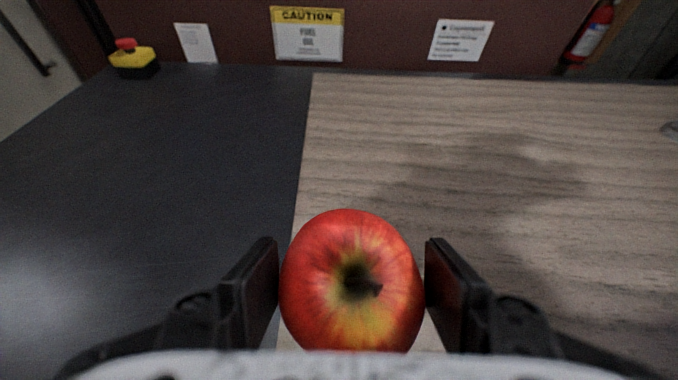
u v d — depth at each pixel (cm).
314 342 9.3
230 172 43.7
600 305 30.9
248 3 69.9
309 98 61.2
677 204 42.6
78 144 47.0
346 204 39.9
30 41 81.9
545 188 43.9
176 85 62.9
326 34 75.7
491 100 63.8
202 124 52.5
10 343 26.2
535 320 6.3
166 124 52.1
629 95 68.5
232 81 65.4
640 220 40.0
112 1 69.1
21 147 45.8
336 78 68.6
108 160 44.5
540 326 6.1
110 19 72.1
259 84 64.8
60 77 90.4
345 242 10.1
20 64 86.9
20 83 91.7
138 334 6.8
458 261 8.8
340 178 43.6
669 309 30.9
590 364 5.7
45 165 43.1
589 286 32.5
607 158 50.0
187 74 67.0
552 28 75.6
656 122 59.7
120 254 33.0
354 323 8.9
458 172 45.7
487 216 39.4
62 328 27.2
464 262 8.8
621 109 63.2
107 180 41.4
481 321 7.1
